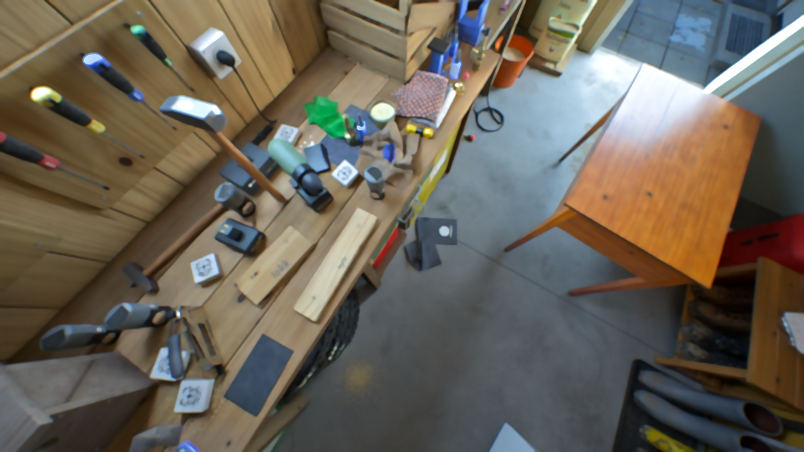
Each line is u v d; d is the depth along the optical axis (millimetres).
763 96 1157
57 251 629
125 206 709
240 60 744
